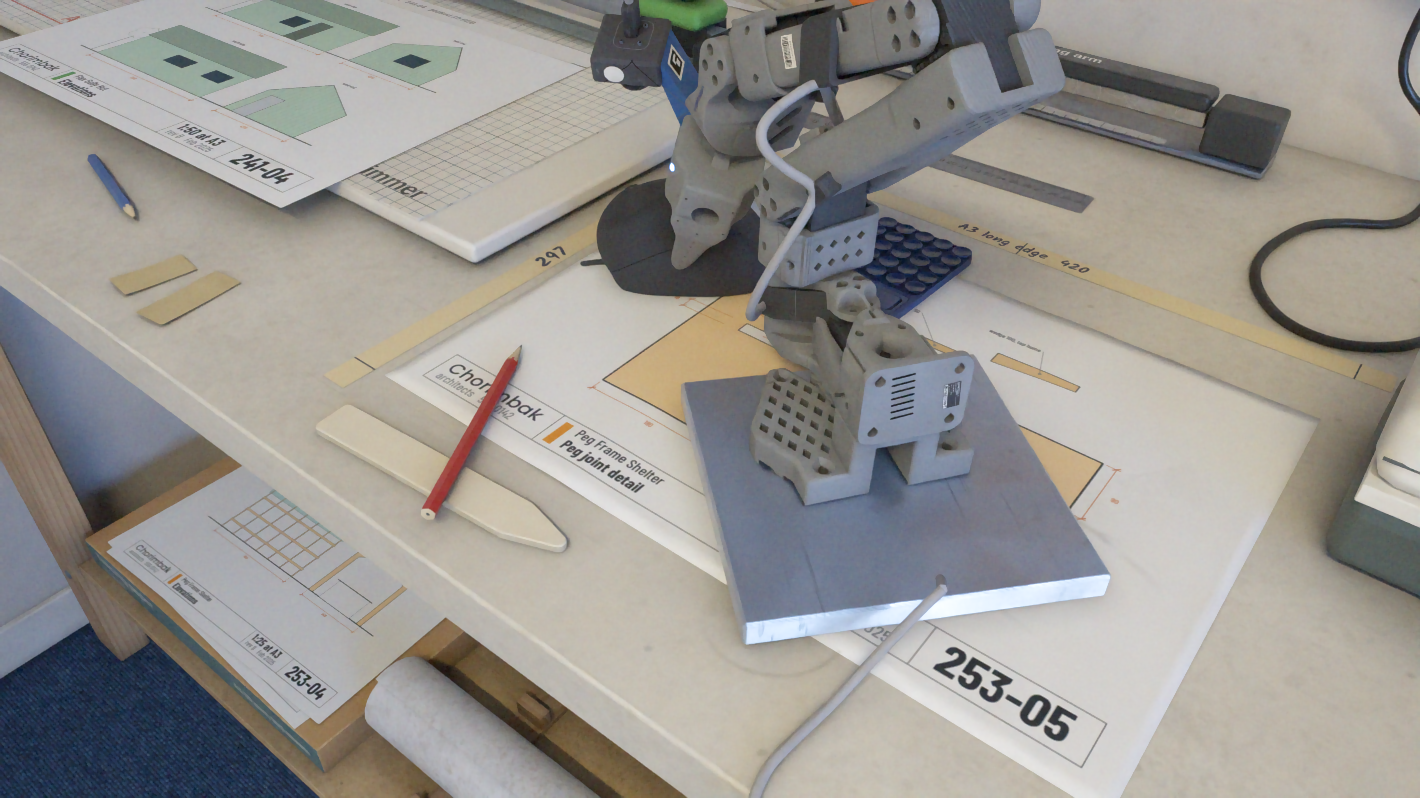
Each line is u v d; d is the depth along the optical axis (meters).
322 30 0.933
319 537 1.379
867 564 0.471
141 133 0.771
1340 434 0.571
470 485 0.520
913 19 0.378
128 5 0.971
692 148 0.559
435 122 0.794
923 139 0.396
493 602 0.470
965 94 0.370
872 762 0.413
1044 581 0.466
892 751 0.417
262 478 0.572
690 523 0.509
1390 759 0.418
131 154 0.791
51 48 0.889
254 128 0.781
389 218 0.708
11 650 1.487
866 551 0.477
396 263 0.682
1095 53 0.911
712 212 0.575
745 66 0.476
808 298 0.517
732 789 0.407
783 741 0.419
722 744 0.417
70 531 1.368
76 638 1.549
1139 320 0.650
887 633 0.461
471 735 1.098
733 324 0.636
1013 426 0.546
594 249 0.701
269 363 0.599
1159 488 0.535
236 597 1.300
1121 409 0.582
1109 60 0.841
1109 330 0.641
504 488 0.518
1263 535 0.511
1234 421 0.577
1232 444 0.562
